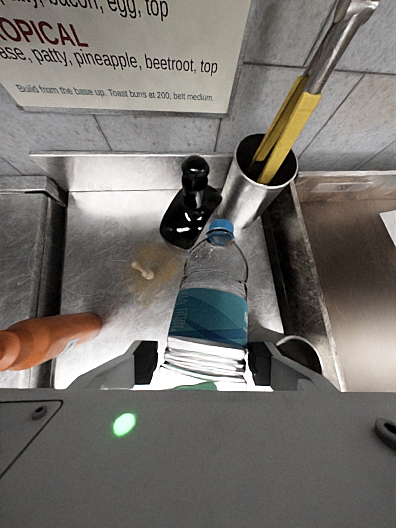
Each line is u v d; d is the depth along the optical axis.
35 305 0.293
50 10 0.157
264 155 0.276
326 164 0.405
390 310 0.402
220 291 0.104
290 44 0.199
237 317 0.101
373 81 0.245
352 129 0.319
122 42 0.180
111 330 0.327
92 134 0.277
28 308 0.283
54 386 0.298
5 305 0.279
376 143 0.358
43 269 0.316
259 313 0.366
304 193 0.403
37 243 0.309
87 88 0.215
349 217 0.451
